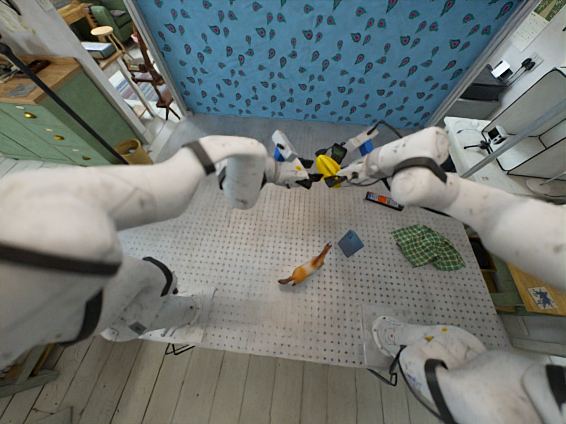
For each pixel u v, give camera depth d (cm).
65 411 111.6
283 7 74.0
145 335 63.6
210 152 26.1
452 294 70.5
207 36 85.0
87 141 167.3
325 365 127.3
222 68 96.4
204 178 96.3
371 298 69.7
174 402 117.7
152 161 212.6
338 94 101.9
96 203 18.9
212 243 79.6
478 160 119.7
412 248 78.8
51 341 26.8
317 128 115.6
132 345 131.8
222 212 86.8
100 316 31.2
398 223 84.7
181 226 83.3
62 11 263.6
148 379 123.0
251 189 35.0
